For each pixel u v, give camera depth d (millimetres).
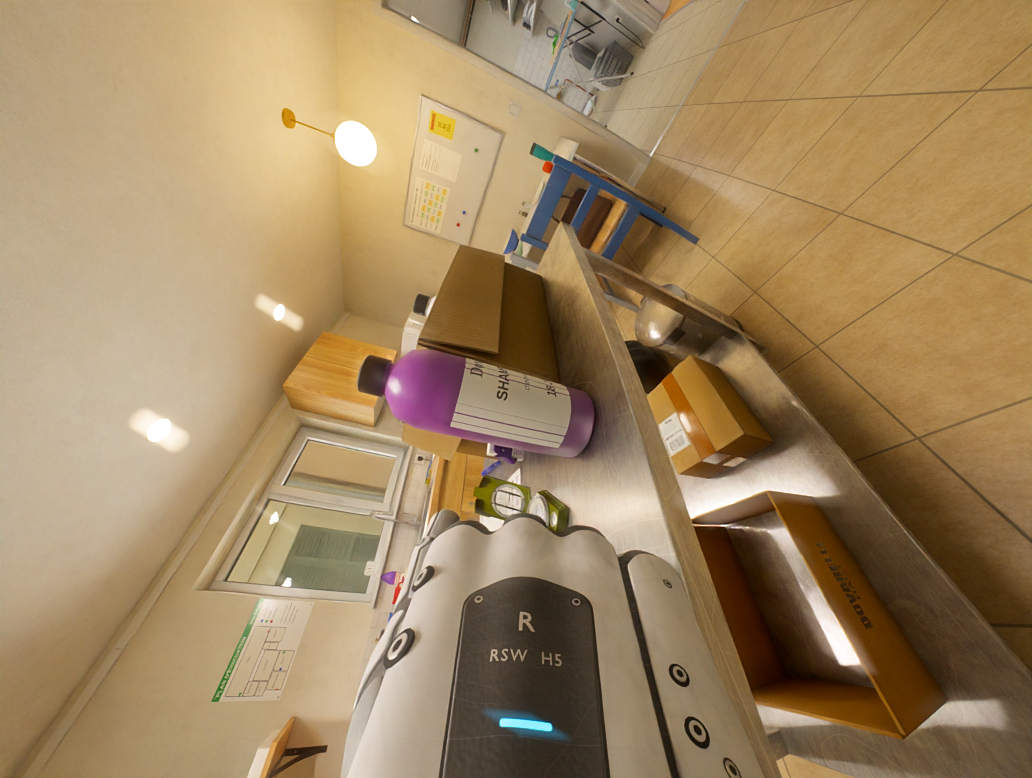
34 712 767
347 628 1372
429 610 55
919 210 569
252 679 1105
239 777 923
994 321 442
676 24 1979
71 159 599
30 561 704
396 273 2584
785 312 833
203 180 962
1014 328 420
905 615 368
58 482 742
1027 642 341
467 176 1968
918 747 320
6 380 591
